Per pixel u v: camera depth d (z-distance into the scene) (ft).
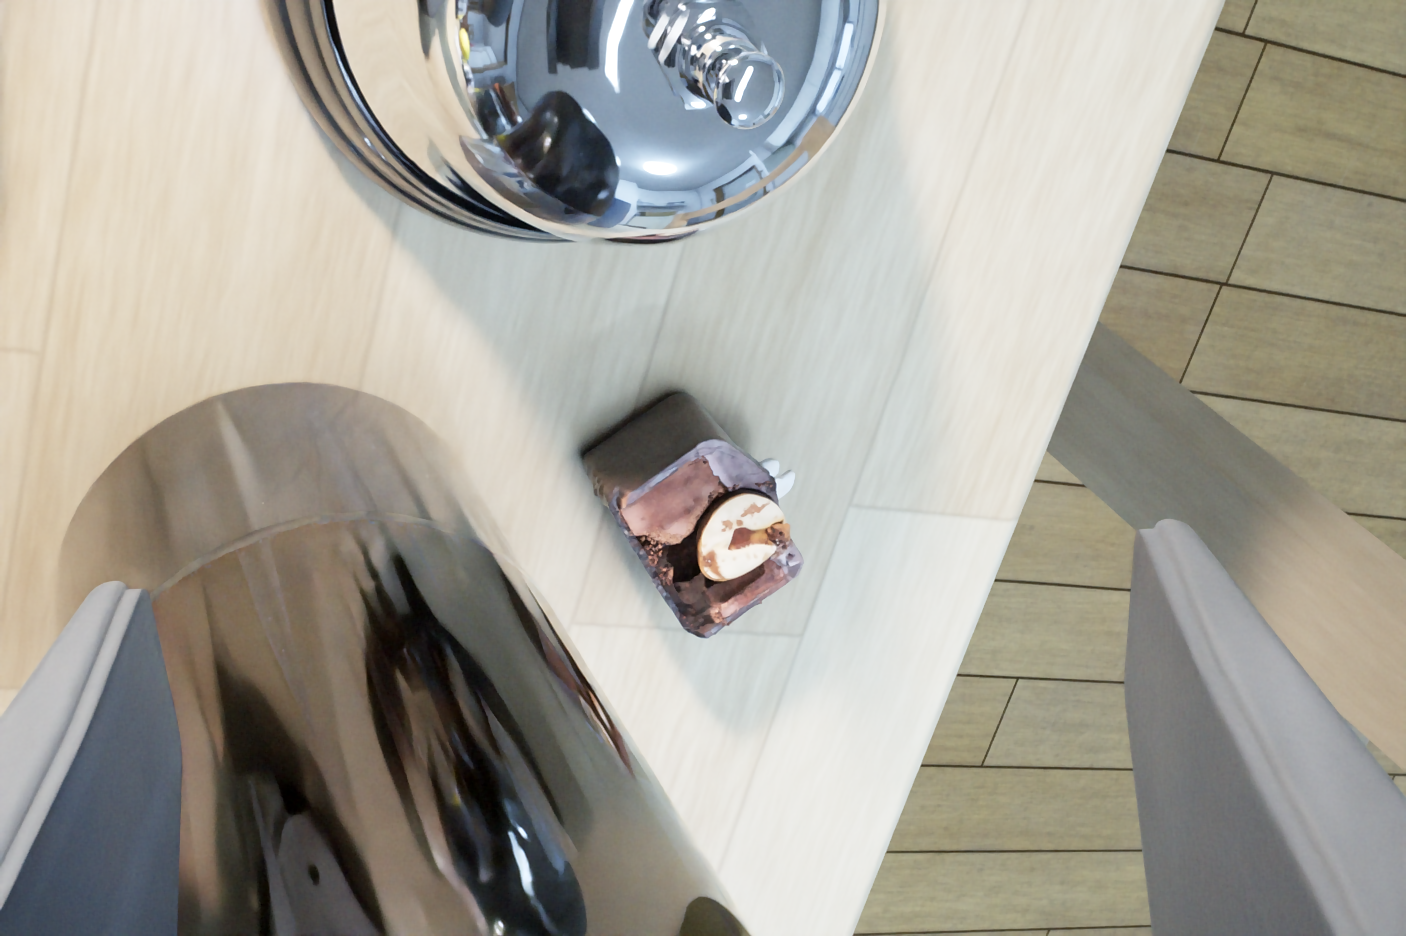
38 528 0.878
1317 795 0.288
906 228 0.975
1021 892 4.946
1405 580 1.745
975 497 1.082
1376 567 1.752
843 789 1.158
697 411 0.952
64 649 0.335
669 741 1.087
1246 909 0.304
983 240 0.997
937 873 4.787
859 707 1.129
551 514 0.980
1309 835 0.282
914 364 1.020
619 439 0.957
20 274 0.817
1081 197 1.007
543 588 1.001
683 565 0.995
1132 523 1.946
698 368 0.970
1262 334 4.300
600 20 0.686
